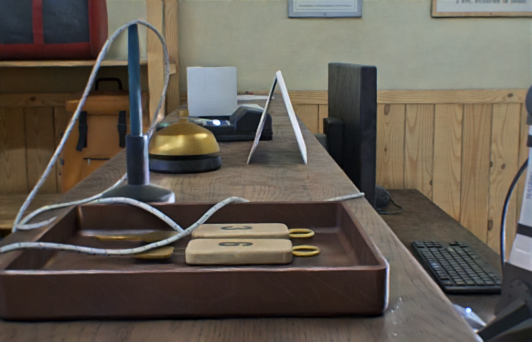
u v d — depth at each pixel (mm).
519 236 1063
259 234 489
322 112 2584
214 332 351
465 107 2594
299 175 805
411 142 2607
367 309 368
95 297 363
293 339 342
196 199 675
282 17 2537
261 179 780
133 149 625
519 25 2561
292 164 886
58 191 2601
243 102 2043
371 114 1333
